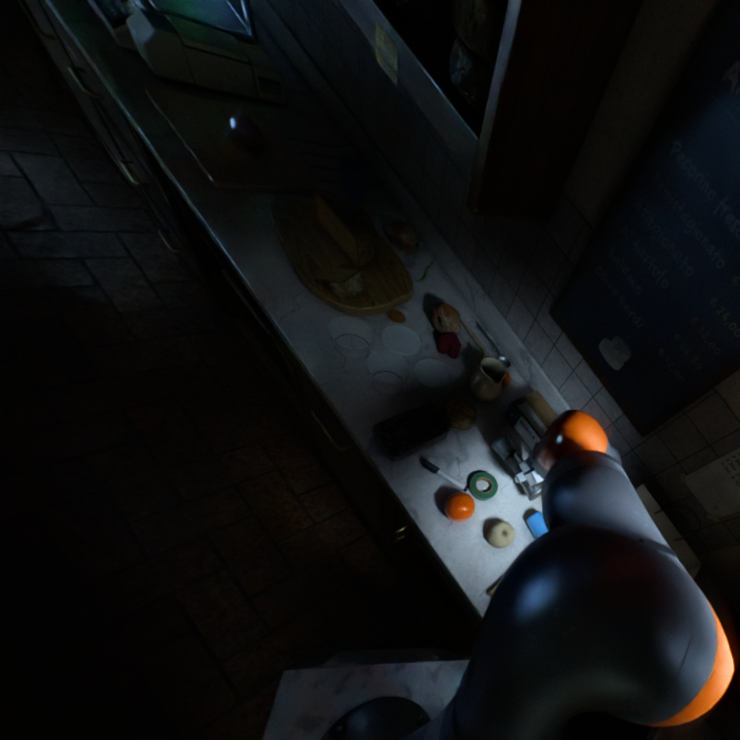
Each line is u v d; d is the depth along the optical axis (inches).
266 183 35.94
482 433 37.57
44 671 37.26
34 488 42.15
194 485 49.80
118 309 53.85
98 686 38.60
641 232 26.23
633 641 8.06
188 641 43.36
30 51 63.14
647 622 8.20
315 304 33.85
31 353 46.89
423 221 43.20
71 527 42.36
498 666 8.57
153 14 33.44
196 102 35.68
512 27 17.96
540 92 21.43
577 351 36.69
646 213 25.37
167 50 34.10
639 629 8.11
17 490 41.42
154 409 51.05
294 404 56.68
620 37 21.66
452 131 23.63
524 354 41.94
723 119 20.21
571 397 40.59
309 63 43.97
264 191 36.10
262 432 56.87
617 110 24.30
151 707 39.89
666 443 34.40
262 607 48.12
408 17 24.54
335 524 56.73
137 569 43.69
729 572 37.02
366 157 45.02
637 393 33.34
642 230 26.11
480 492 33.71
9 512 40.44
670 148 22.58
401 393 34.60
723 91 19.67
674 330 28.01
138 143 37.13
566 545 9.07
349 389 32.05
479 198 25.11
